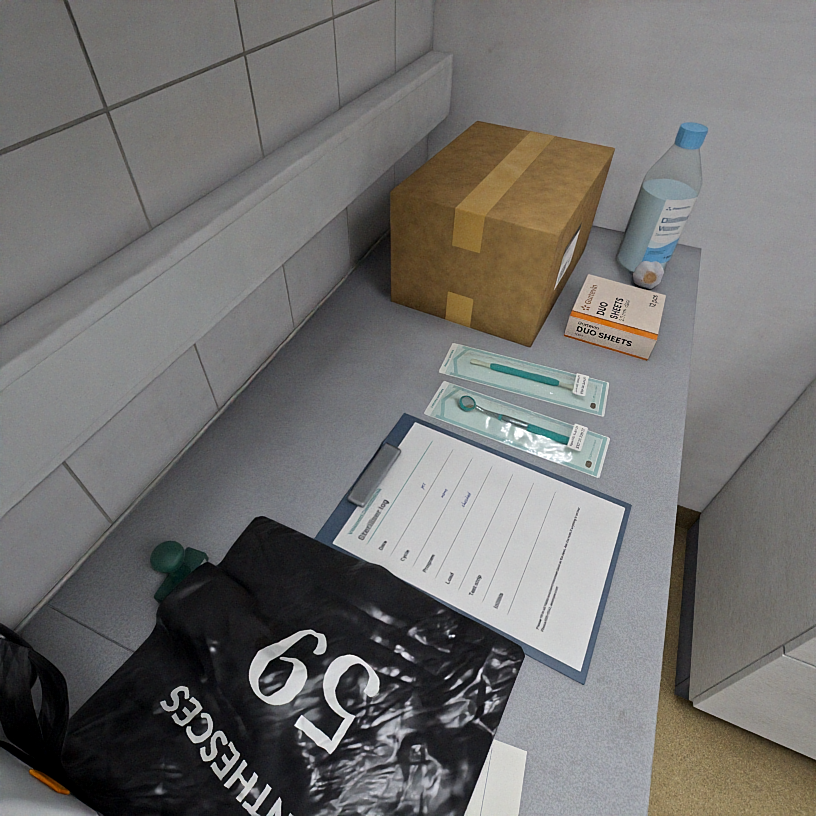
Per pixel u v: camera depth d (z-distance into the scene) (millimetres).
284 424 718
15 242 410
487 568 575
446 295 845
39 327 417
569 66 939
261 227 613
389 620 526
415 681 490
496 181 793
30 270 427
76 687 492
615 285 886
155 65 474
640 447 700
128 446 591
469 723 474
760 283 1057
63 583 557
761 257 1023
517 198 756
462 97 1049
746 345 1157
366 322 874
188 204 562
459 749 459
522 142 900
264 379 777
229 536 601
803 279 1019
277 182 616
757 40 815
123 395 498
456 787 441
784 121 868
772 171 922
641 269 927
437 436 703
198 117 537
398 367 800
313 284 866
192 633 489
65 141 421
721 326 1151
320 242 844
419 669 498
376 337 848
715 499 1475
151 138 494
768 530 1112
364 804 432
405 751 452
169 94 497
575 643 522
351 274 971
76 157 433
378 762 448
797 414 1157
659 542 604
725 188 969
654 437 712
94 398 468
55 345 418
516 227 709
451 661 510
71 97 415
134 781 422
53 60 394
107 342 462
